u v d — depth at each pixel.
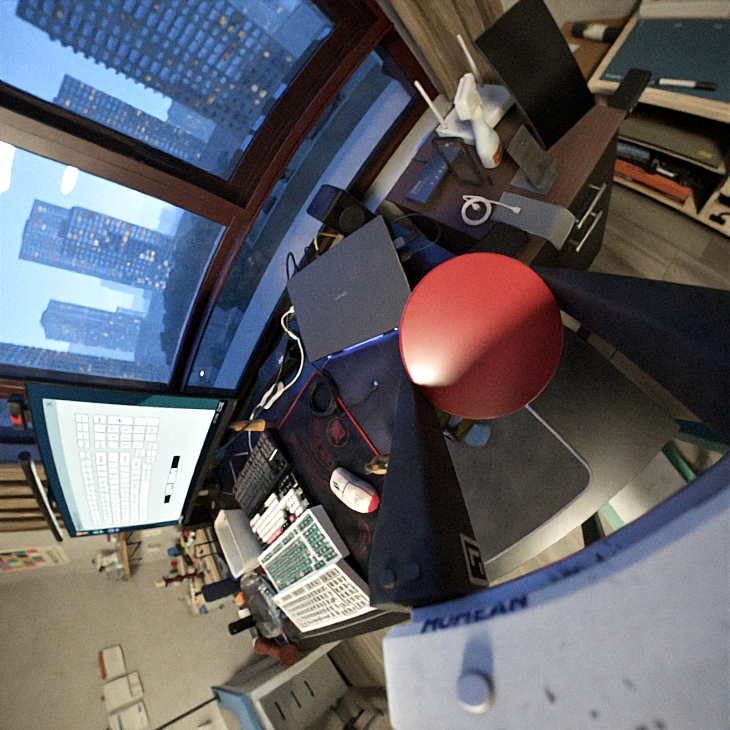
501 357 0.102
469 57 0.390
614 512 0.573
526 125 0.408
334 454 0.593
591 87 0.412
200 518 1.043
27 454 0.272
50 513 0.352
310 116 0.526
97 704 0.586
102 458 0.418
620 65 0.344
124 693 0.706
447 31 0.402
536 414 0.347
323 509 0.587
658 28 0.259
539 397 0.351
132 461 0.476
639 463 0.240
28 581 0.810
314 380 0.672
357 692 1.132
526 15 0.215
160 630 1.161
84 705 0.545
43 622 0.717
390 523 0.066
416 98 0.664
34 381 0.255
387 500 0.074
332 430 0.608
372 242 0.497
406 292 0.475
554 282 0.087
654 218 0.653
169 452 0.532
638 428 0.250
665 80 0.273
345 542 0.534
